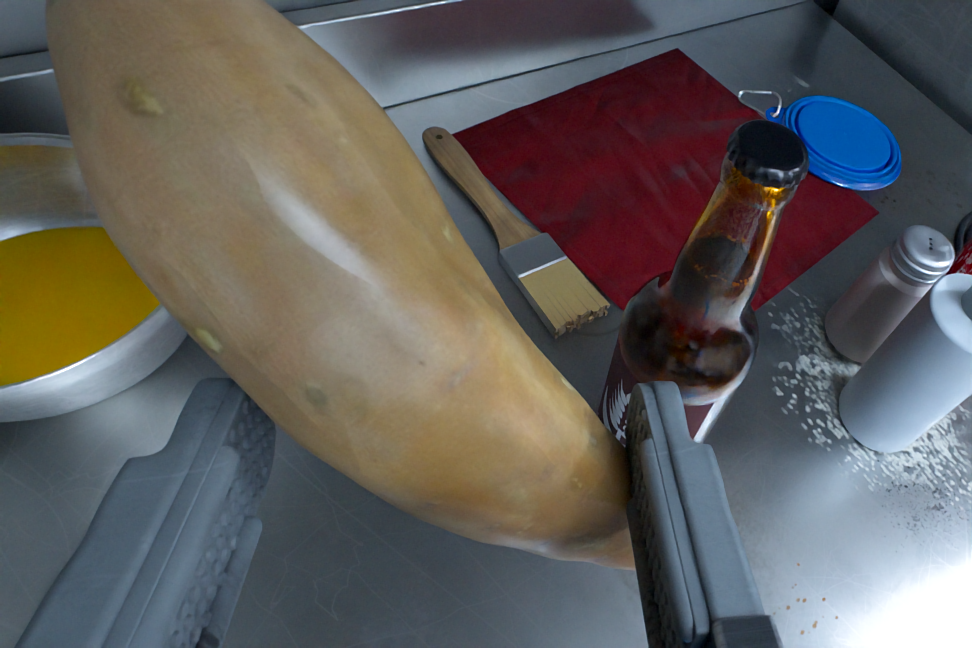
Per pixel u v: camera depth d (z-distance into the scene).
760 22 0.724
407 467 0.135
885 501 0.432
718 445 0.424
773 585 0.383
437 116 0.522
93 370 0.296
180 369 0.365
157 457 0.121
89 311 0.350
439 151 0.489
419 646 0.322
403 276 0.126
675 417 0.158
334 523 0.342
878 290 0.436
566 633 0.342
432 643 0.324
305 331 0.119
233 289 0.116
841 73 0.708
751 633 0.116
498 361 0.140
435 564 0.344
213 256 0.114
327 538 0.338
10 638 0.285
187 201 0.111
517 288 0.451
